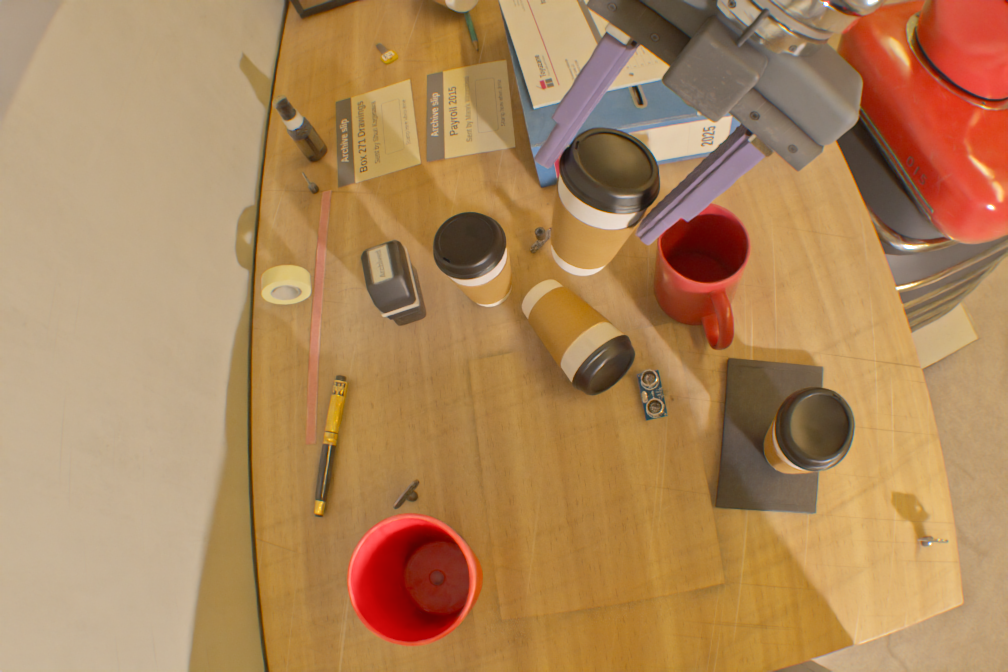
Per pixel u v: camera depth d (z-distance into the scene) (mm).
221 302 642
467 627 522
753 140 280
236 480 604
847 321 552
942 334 1083
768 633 469
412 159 711
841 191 599
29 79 352
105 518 397
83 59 421
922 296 784
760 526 505
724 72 229
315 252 693
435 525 471
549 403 582
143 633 396
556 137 352
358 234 690
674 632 488
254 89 782
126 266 483
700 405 554
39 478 335
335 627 541
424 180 699
